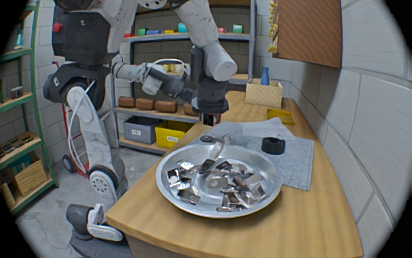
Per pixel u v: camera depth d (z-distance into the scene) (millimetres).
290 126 922
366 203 297
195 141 723
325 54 556
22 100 973
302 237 309
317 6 505
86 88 598
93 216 835
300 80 1346
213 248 303
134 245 378
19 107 1213
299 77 1389
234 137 769
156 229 338
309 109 1022
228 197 391
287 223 354
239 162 564
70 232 982
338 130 569
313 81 965
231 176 498
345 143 497
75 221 792
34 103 1109
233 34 1535
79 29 473
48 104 1622
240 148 580
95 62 555
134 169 1909
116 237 804
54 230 934
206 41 429
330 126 658
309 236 308
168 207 403
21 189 965
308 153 647
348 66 493
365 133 371
